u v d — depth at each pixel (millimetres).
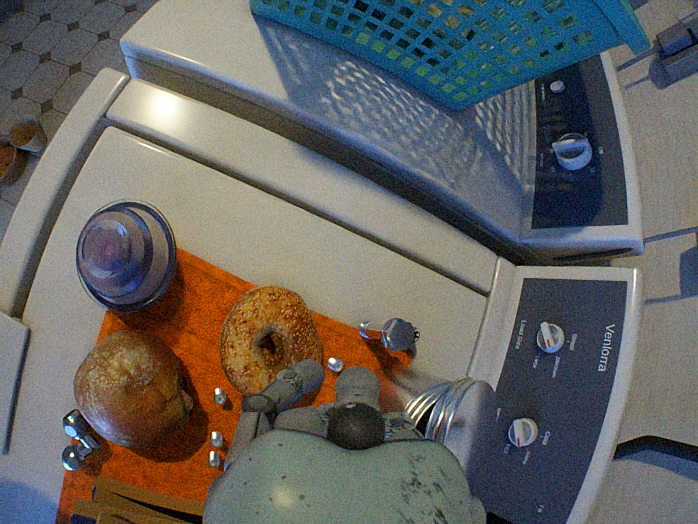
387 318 304
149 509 172
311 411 118
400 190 392
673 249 296
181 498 202
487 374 349
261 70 284
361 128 319
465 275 349
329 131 317
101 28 930
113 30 955
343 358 279
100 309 206
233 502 51
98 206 213
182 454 212
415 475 55
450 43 347
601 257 328
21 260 178
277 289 240
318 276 284
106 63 945
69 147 203
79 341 194
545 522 200
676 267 285
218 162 263
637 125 396
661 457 209
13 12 723
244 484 54
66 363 186
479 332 356
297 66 300
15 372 158
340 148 344
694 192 276
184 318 232
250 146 273
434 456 59
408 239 324
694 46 254
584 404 237
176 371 199
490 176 386
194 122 254
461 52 264
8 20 716
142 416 160
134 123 232
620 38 154
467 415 188
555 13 168
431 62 372
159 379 181
